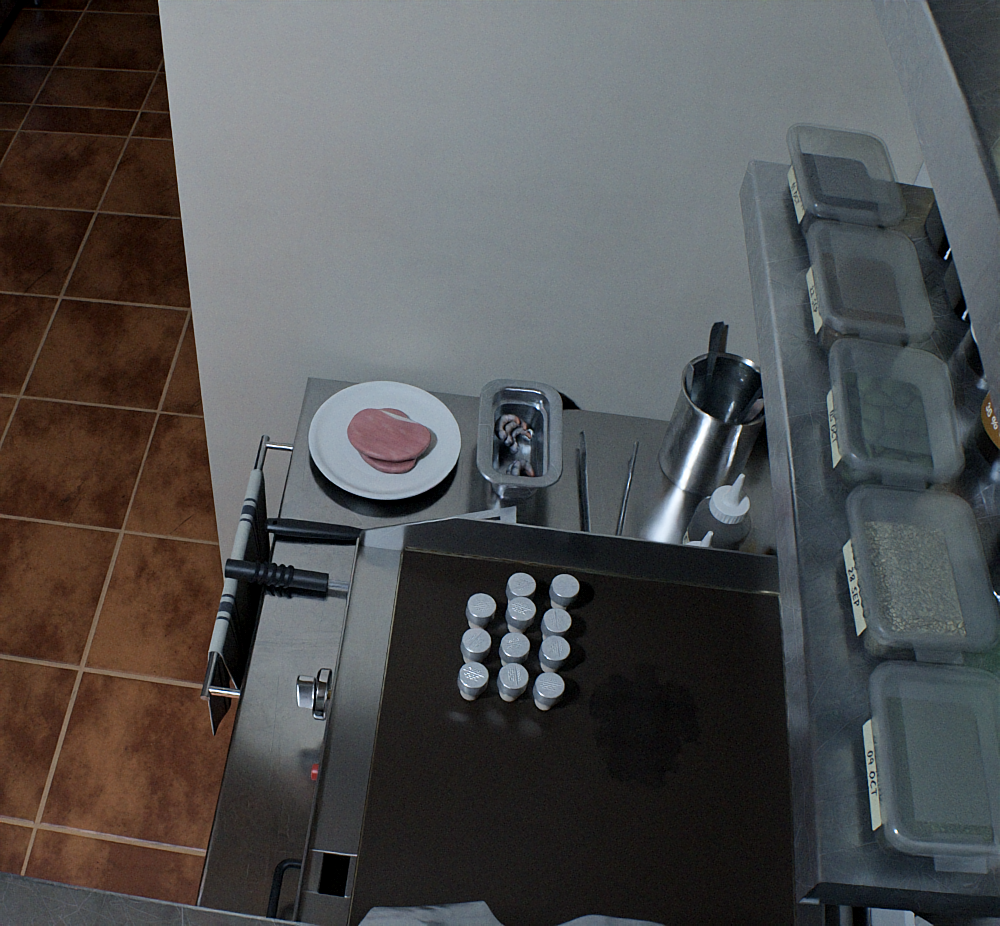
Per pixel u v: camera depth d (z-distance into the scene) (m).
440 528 1.236
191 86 1.307
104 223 3.091
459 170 1.346
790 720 0.753
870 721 0.688
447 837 1.087
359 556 1.276
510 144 1.305
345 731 1.157
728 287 1.416
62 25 3.677
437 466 1.550
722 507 1.332
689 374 1.413
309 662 1.400
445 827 1.093
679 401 1.480
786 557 0.811
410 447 1.543
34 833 2.126
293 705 1.367
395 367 1.629
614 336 1.516
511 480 1.472
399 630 1.216
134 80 3.480
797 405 0.863
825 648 0.742
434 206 1.394
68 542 2.499
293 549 1.493
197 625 2.381
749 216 1.021
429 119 1.296
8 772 2.195
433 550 1.270
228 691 1.406
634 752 1.133
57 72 3.516
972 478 0.823
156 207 3.126
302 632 1.423
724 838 1.080
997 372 0.386
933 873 0.652
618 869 1.066
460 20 1.188
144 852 2.106
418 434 1.557
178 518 2.534
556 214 1.374
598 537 1.206
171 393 2.739
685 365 1.535
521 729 1.150
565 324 1.513
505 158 1.321
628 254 1.403
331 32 1.224
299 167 1.378
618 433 1.600
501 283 1.476
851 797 0.682
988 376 0.393
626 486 1.548
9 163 3.251
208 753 2.219
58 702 2.281
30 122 3.364
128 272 2.979
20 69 3.531
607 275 1.436
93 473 2.605
